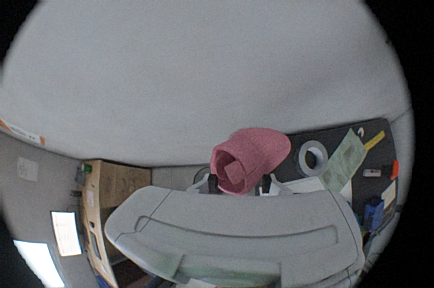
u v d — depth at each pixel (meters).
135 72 0.148
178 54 0.130
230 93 0.209
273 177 0.117
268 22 0.081
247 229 0.060
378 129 0.170
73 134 0.335
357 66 0.073
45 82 0.089
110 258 0.819
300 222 0.051
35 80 0.067
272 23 0.081
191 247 0.055
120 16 0.066
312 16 0.052
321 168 0.275
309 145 0.313
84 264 0.521
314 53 0.099
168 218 0.077
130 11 0.065
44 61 0.056
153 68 0.147
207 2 0.068
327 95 0.176
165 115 0.276
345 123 0.303
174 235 0.064
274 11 0.066
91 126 0.292
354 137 0.257
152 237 0.062
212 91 0.204
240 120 0.313
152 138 0.425
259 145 0.128
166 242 0.059
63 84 0.118
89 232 0.662
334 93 0.163
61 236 0.422
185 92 0.204
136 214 0.079
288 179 0.353
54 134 0.309
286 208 0.066
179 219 0.075
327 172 0.291
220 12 0.079
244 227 0.062
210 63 0.146
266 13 0.071
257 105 0.244
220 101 0.233
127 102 0.214
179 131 0.373
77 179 0.876
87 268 0.516
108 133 0.356
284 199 0.075
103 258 0.546
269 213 0.067
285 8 0.058
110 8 0.052
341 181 0.247
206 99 0.226
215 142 0.496
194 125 0.336
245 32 0.099
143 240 0.054
